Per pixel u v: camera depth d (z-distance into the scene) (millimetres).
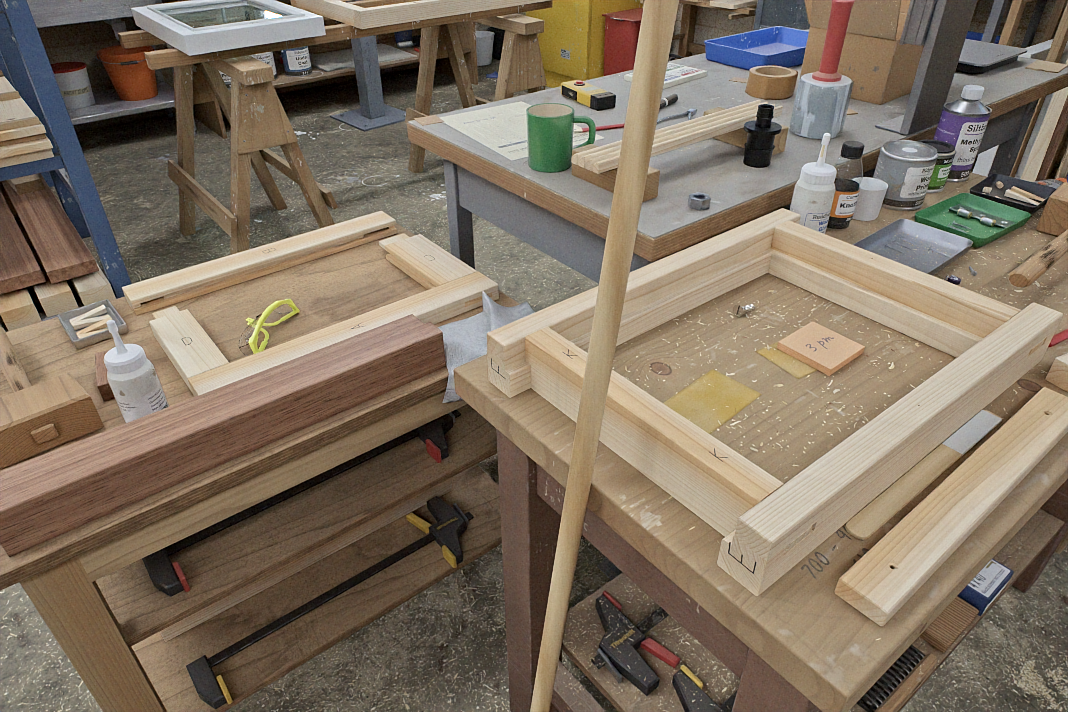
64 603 950
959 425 801
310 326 1292
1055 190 1197
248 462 1009
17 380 1099
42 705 1373
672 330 977
